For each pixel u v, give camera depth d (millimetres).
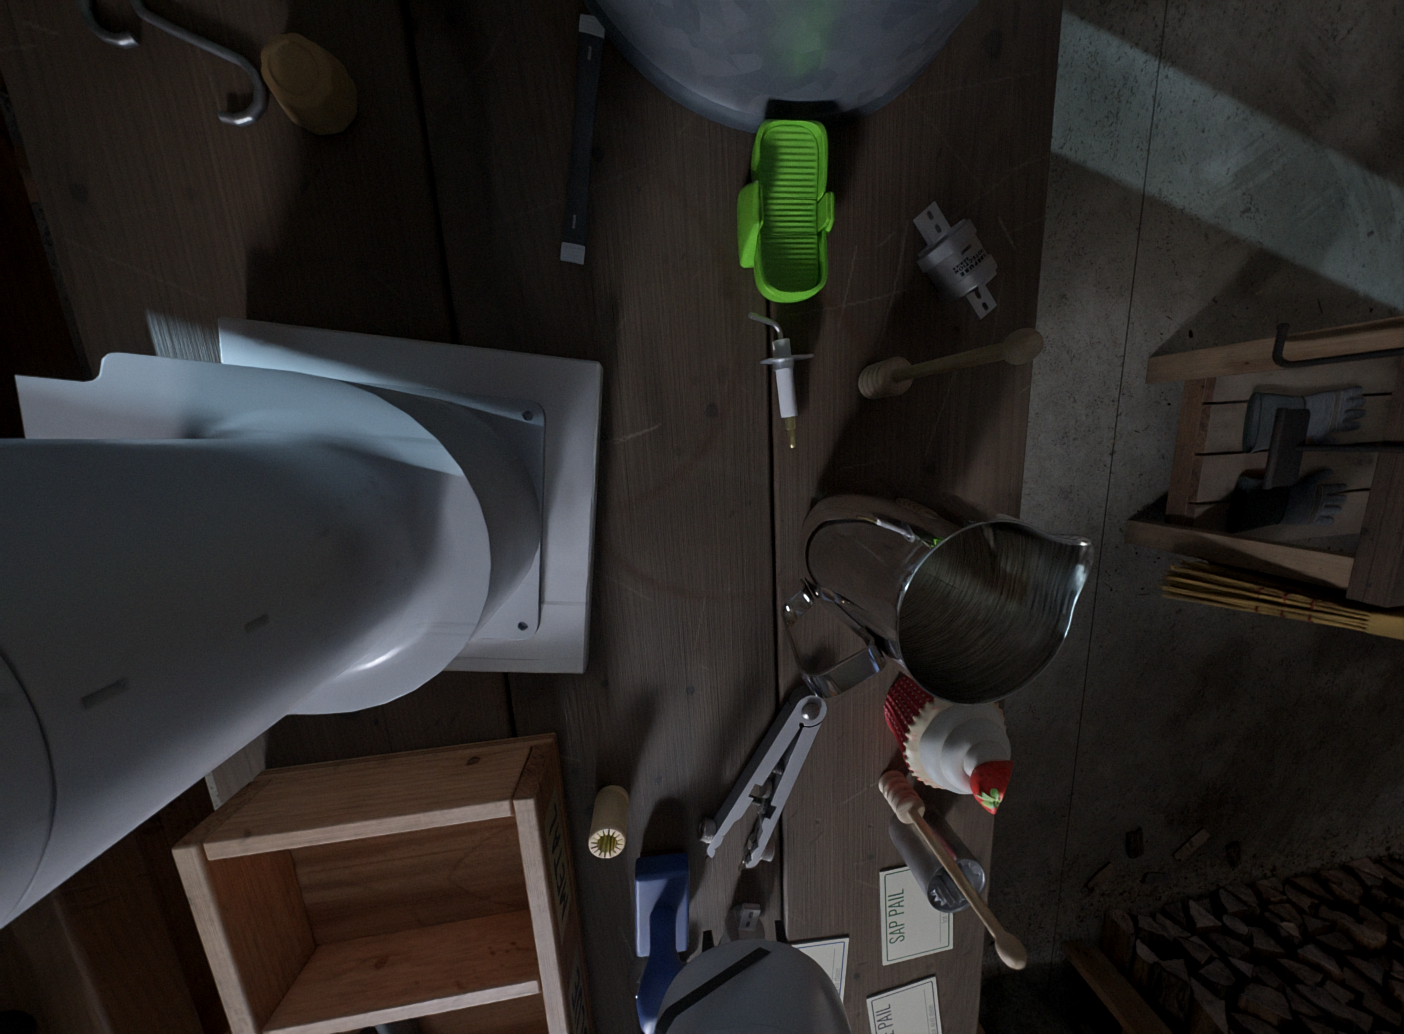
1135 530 1120
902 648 224
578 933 286
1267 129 1000
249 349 199
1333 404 998
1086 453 1089
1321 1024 1106
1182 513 1049
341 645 115
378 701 160
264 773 245
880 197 237
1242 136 995
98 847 70
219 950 212
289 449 124
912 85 229
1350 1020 1111
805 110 208
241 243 204
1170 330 1058
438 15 198
